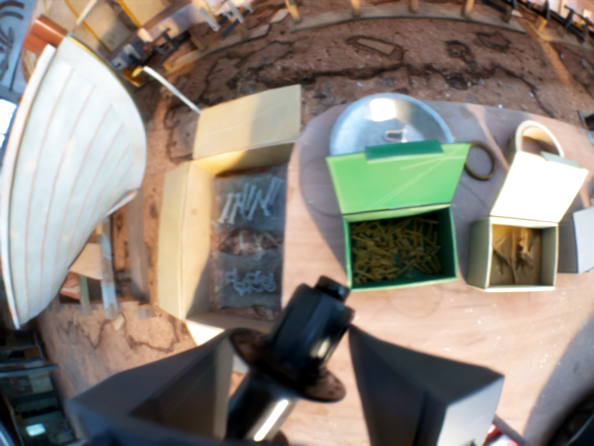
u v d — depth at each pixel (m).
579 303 0.125
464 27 0.897
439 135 0.206
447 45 0.939
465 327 0.187
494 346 0.170
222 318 0.431
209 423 0.056
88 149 0.468
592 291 0.116
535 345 0.146
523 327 0.159
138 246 1.295
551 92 0.667
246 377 0.096
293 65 1.210
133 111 0.512
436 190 0.161
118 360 1.392
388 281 0.207
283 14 1.327
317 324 0.096
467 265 0.198
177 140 1.413
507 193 0.136
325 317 0.096
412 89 0.981
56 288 0.915
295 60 1.211
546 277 0.137
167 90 1.598
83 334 1.673
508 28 0.753
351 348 0.097
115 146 0.569
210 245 0.490
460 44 0.911
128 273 1.411
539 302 0.156
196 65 1.505
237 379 1.036
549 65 0.656
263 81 1.262
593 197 0.127
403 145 0.126
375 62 1.055
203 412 0.055
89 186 0.586
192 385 0.054
